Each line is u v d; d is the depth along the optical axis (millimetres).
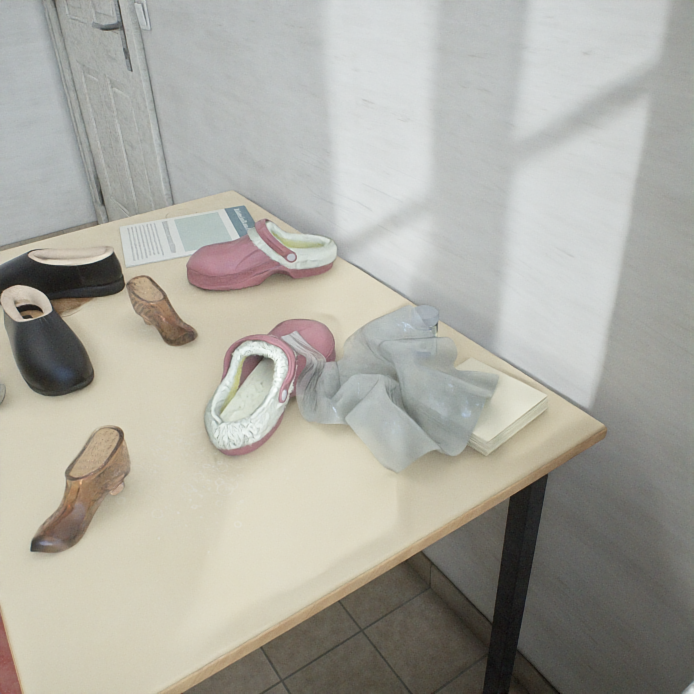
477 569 1325
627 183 739
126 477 796
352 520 726
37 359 925
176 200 2157
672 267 727
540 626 1201
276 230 1213
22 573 682
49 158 3011
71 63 2742
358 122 1140
